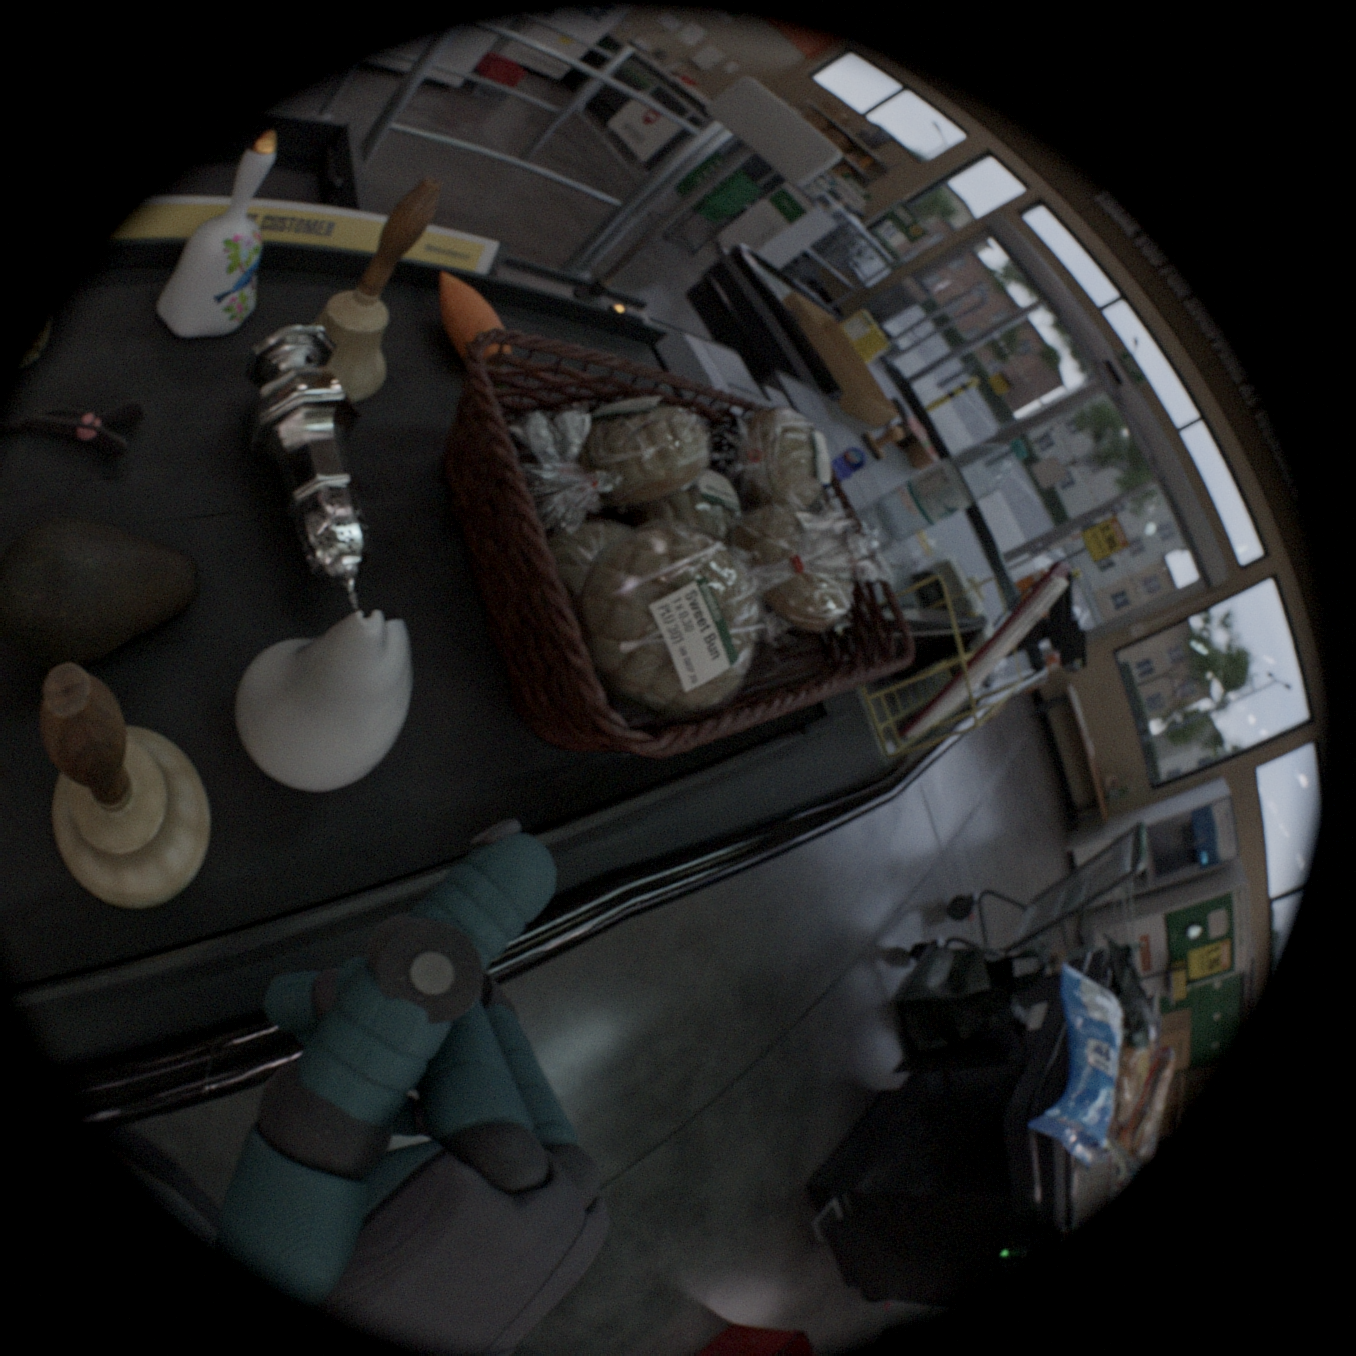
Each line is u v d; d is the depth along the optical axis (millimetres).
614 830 378
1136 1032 1087
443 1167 69
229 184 491
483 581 359
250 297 291
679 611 299
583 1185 84
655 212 3418
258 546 285
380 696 216
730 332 1147
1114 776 4368
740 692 499
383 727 232
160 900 197
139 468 243
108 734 108
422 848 296
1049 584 537
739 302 1108
